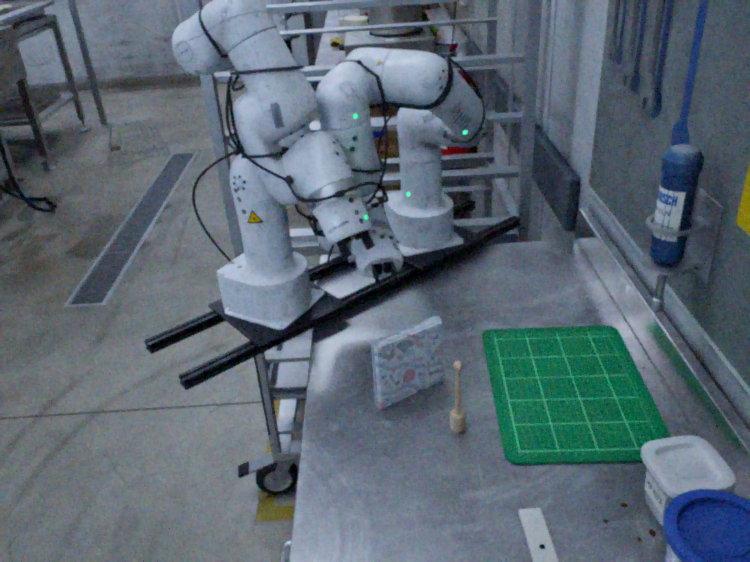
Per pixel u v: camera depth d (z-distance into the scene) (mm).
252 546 1831
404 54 1005
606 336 1077
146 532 1894
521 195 1485
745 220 748
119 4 6090
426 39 2788
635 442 874
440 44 3016
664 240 828
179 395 2411
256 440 2187
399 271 1265
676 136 904
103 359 2633
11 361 2660
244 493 1996
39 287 3171
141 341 2725
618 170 1129
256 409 2319
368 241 981
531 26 1306
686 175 779
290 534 1857
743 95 736
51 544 1878
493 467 856
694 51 839
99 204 4014
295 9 1310
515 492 819
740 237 761
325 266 1300
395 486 839
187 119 5467
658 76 949
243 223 1069
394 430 925
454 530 776
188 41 948
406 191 1288
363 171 1049
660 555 731
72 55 6304
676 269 842
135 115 5668
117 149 4740
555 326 1115
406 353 945
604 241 1213
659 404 937
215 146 1422
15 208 4041
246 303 1123
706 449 759
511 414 934
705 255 840
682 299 919
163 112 5695
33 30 4868
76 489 2051
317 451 900
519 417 928
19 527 1937
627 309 1107
